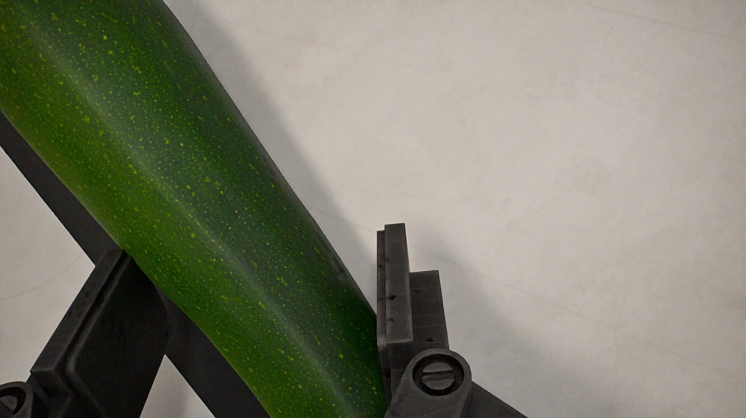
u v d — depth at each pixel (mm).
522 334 156
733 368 147
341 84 169
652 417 149
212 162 131
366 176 166
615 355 151
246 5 176
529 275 156
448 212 161
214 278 129
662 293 150
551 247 156
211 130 135
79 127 127
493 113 161
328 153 168
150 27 136
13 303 183
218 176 131
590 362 152
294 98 171
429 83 164
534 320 156
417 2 166
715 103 151
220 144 135
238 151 137
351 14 170
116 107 127
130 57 130
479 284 159
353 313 135
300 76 171
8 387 108
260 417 167
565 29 159
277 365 128
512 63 161
